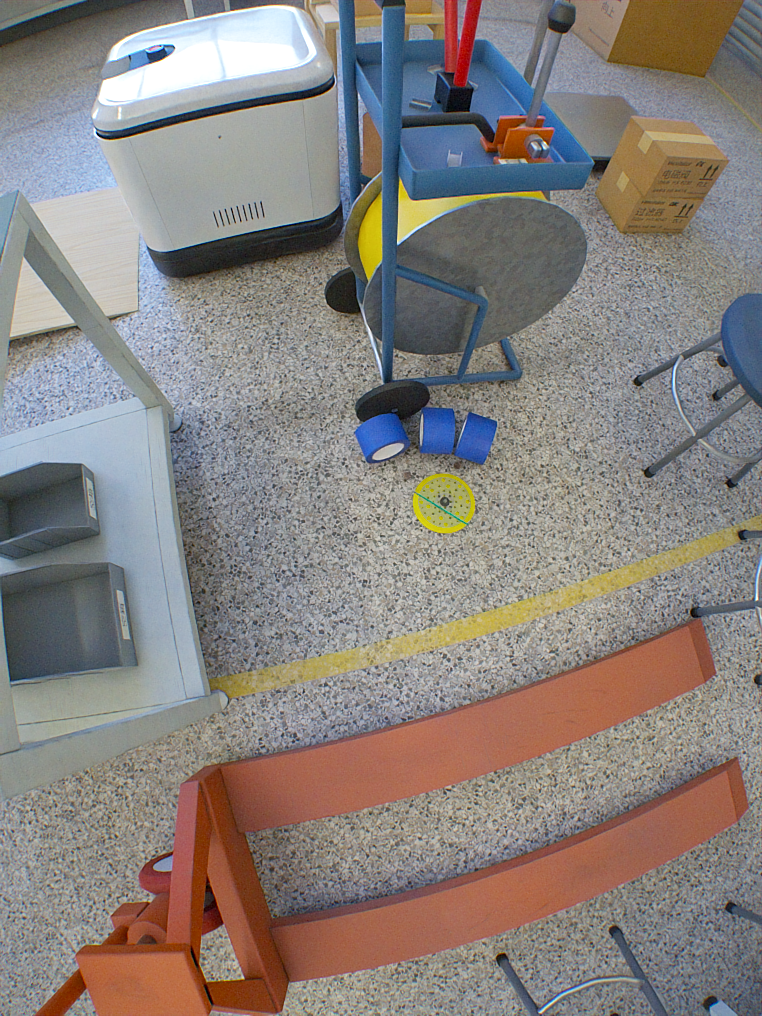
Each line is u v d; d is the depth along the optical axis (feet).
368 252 2.990
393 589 3.622
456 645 3.507
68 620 2.955
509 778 3.196
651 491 3.976
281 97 2.926
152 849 2.869
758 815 3.064
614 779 3.198
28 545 2.919
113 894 2.706
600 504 3.914
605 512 3.894
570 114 5.337
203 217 3.763
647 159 4.159
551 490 3.933
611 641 3.552
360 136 5.346
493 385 4.222
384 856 2.974
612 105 5.548
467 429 3.670
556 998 2.097
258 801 2.830
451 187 1.827
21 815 2.832
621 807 3.122
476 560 3.720
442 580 3.660
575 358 4.369
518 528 3.817
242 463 3.883
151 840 2.893
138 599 3.052
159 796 3.015
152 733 2.005
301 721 3.277
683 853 2.979
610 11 5.994
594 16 6.389
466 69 1.854
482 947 2.734
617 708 3.125
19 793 1.032
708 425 3.286
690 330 4.600
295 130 3.219
